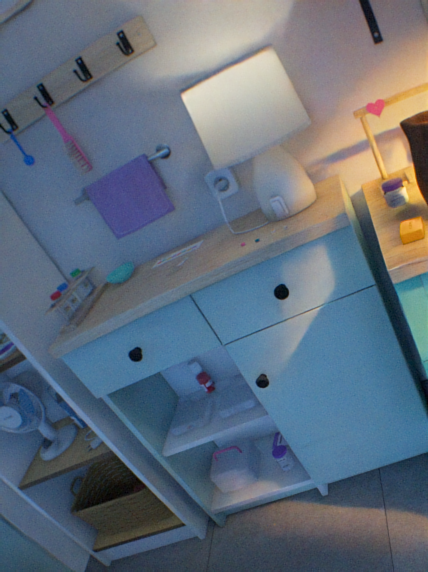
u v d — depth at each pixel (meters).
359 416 1.318
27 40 0.933
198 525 1.604
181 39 0.980
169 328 1.111
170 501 1.497
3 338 1.346
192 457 1.569
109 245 1.287
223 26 0.971
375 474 1.530
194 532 1.592
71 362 1.151
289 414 1.300
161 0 0.921
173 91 1.053
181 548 1.624
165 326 1.107
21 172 1.132
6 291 1.087
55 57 0.968
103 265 1.323
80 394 1.252
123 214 1.178
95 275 1.340
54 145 1.101
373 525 1.391
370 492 1.485
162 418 1.472
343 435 1.359
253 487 1.570
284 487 1.514
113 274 1.277
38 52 0.955
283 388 1.243
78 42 0.955
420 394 1.359
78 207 1.210
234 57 1.017
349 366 1.211
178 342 1.137
